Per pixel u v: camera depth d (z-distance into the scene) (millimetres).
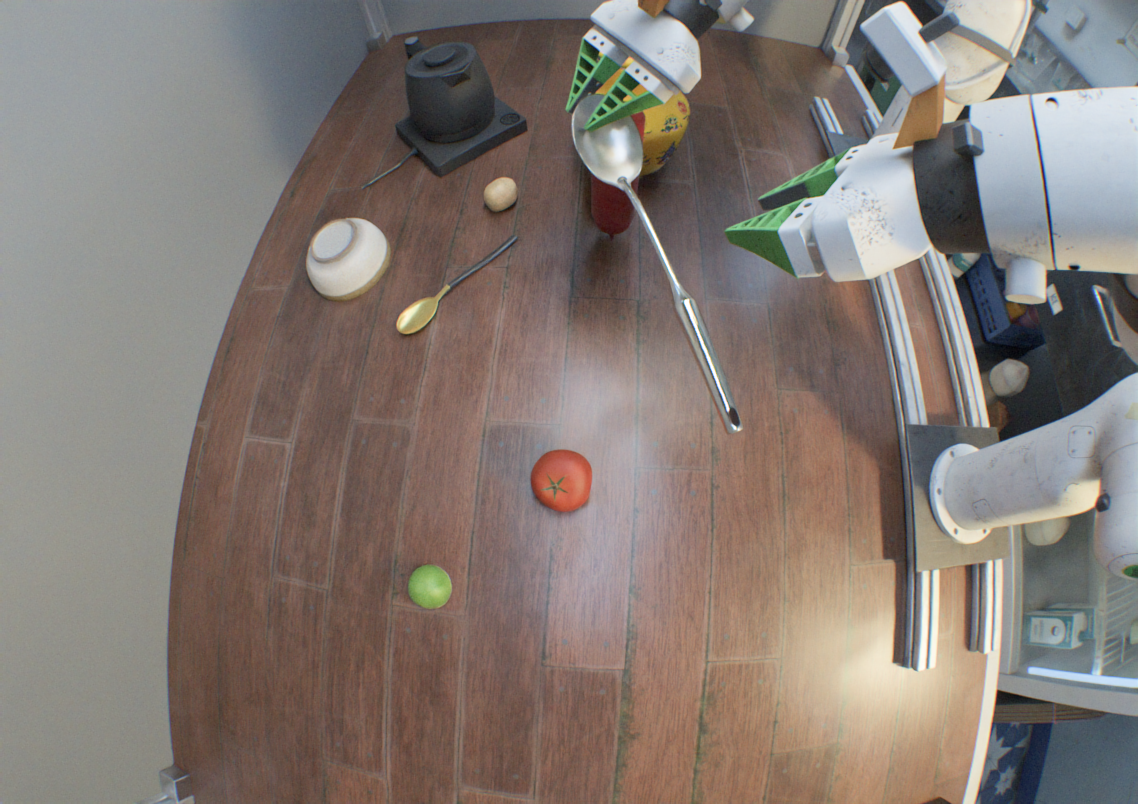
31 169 196
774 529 462
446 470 494
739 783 367
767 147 656
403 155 669
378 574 456
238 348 558
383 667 421
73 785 168
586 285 568
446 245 597
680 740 390
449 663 424
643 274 571
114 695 294
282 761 372
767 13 741
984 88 306
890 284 534
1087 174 76
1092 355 599
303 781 364
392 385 530
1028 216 104
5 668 150
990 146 106
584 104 352
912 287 563
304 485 490
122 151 316
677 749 386
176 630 421
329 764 376
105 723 262
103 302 340
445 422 513
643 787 372
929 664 369
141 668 354
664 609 439
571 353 537
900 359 493
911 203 147
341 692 409
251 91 512
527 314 556
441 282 576
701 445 496
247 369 545
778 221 206
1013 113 96
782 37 793
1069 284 657
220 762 360
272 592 446
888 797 336
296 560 460
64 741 189
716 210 607
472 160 654
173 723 372
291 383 536
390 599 447
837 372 521
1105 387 560
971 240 138
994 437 447
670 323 547
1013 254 121
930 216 145
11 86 129
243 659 415
